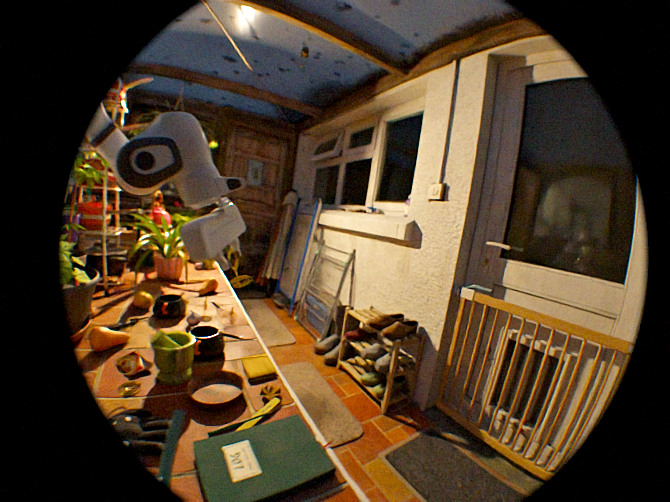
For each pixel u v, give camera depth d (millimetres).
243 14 1265
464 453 1183
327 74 1946
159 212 1469
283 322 2487
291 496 353
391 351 1633
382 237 1893
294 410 551
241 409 523
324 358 1868
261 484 349
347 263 2148
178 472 341
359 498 368
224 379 604
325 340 2047
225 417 491
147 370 570
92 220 900
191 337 598
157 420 410
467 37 1287
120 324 722
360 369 1751
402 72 1666
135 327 747
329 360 1857
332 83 2089
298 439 453
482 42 1213
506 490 943
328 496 364
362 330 1778
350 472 1023
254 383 619
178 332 607
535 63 1132
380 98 1985
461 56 1344
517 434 1079
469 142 1341
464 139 1370
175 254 1360
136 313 842
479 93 1290
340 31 1364
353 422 1327
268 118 3076
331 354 1888
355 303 2131
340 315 2033
